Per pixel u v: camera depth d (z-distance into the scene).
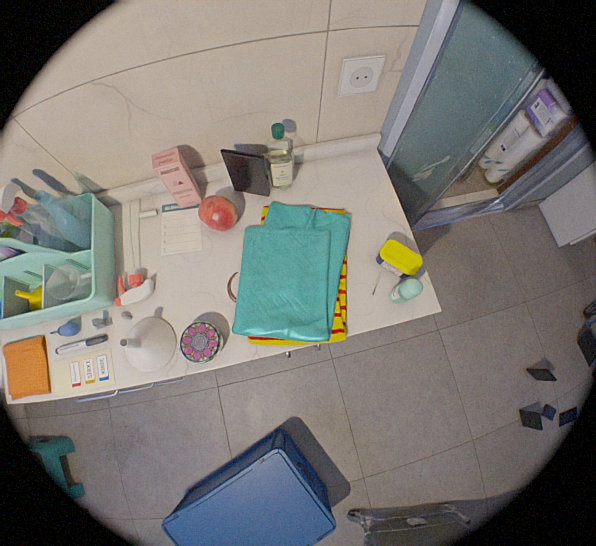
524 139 1.352
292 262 0.658
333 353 1.437
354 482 1.253
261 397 1.375
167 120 0.547
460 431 1.314
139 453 1.286
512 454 1.264
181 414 1.348
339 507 1.218
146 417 1.340
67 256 0.588
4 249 0.543
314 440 1.314
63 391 0.585
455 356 1.427
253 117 0.599
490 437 1.298
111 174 0.643
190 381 1.397
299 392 1.382
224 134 0.625
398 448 1.297
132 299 0.628
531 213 1.682
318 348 0.722
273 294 0.638
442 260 1.586
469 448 1.286
